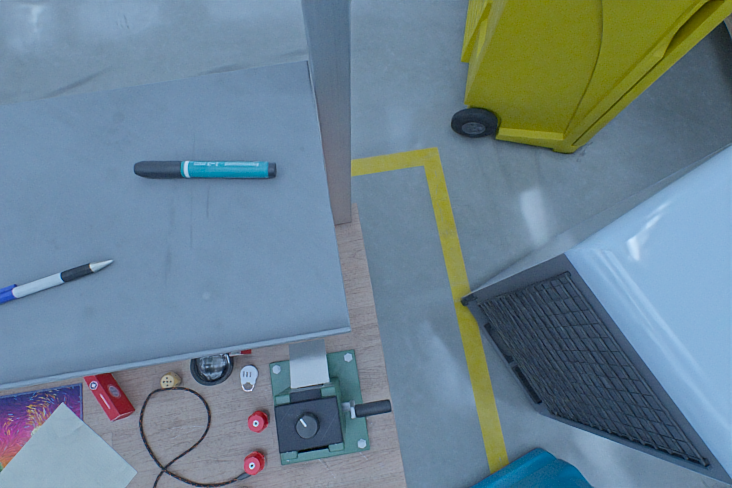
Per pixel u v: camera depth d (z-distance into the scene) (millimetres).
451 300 1805
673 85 2037
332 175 688
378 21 2121
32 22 2123
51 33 2109
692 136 1976
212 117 449
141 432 862
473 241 1863
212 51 2083
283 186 431
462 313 1792
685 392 826
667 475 1649
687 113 2003
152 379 891
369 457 856
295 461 844
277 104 452
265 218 423
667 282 853
